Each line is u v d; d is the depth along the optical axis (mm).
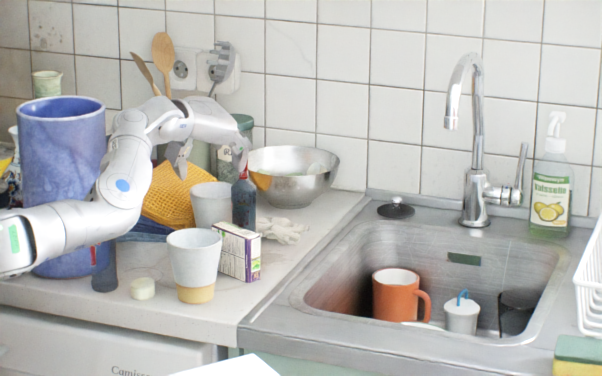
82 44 2381
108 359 1835
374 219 2145
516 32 2071
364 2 2151
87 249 1867
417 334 1720
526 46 2072
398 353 1655
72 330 1846
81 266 1870
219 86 2256
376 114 2205
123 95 2381
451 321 2033
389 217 2150
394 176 2229
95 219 1547
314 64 2220
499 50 2091
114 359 1831
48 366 1881
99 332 1835
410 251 2123
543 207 2053
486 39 2093
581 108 2069
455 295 2112
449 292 2115
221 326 1743
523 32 2067
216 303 1797
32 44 2422
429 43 2131
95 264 1816
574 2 2021
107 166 1641
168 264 1933
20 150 1839
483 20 2085
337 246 2021
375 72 2183
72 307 1828
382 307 2077
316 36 2202
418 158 2202
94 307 1813
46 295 1839
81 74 2401
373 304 2097
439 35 2121
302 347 1705
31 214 1482
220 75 2200
